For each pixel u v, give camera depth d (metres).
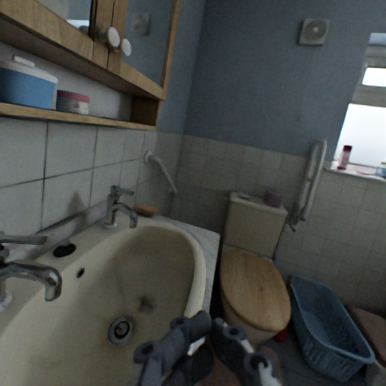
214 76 1.368
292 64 1.233
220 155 1.407
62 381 0.321
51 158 0.429
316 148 1.205
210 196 1.458
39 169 0.407
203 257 0.506
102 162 0.603
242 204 1.201
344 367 0.886
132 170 0.804
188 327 0.128
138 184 0.887
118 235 0.552
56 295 0.288
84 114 0.387
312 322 1.208
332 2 1.147
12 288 0.330
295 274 1.330
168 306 0.487
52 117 0.297
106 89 0.552
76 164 0.502
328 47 1.174
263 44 1.266
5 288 0.302
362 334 1.041
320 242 1.289
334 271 1.284
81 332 0.396
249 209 1.200
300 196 1.252
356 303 1.268
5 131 0.332
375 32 1.108
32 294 0.327
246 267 1.009
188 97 1.411
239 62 1.315
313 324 1.195
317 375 0.927
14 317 0.289
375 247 1.208
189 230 0.647
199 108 1.419
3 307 0.293
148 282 0.551
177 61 1.053
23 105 0.278
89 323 0.416
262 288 0.883
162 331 0.425
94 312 0.441
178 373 0.115
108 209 0.552
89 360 0.356
